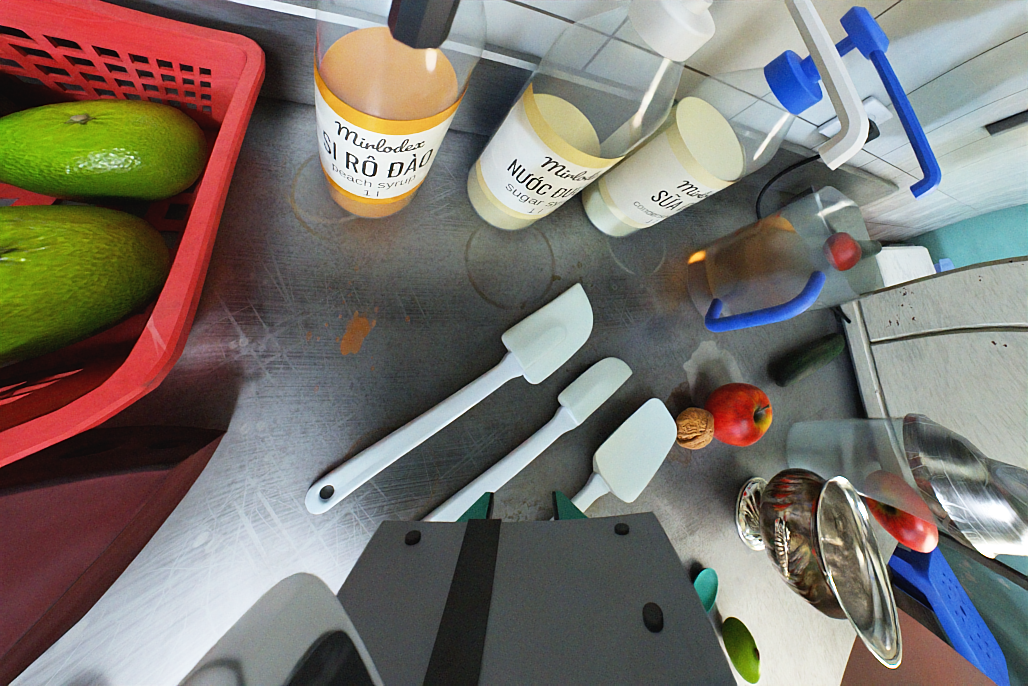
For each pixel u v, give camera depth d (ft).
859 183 2.148
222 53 0.633
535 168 0.808
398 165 0.690
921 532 1.221
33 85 0.611
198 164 0.650
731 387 1.124
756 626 0.921
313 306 0.763
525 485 0.815
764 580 0.992
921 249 3.655
